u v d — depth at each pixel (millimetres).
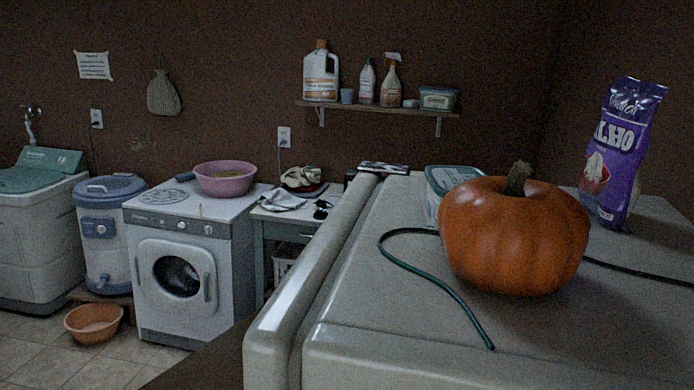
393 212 764
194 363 1981
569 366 436
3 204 2667
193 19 2704
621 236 715
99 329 2679
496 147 2571
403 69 2545
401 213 761
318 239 665
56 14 2875
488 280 525
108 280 2836
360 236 678
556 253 496
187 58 2786
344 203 797
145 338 2764
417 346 453
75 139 3132
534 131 2503
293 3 2558
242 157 2914
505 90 2470
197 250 2417
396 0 2444
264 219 2345
